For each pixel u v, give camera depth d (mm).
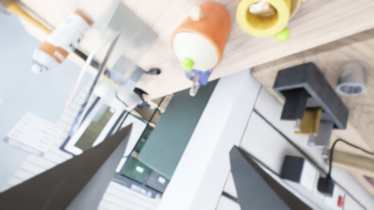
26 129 2286
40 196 54
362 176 630
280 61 373
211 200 345
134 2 313
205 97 703
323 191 434
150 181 2643
